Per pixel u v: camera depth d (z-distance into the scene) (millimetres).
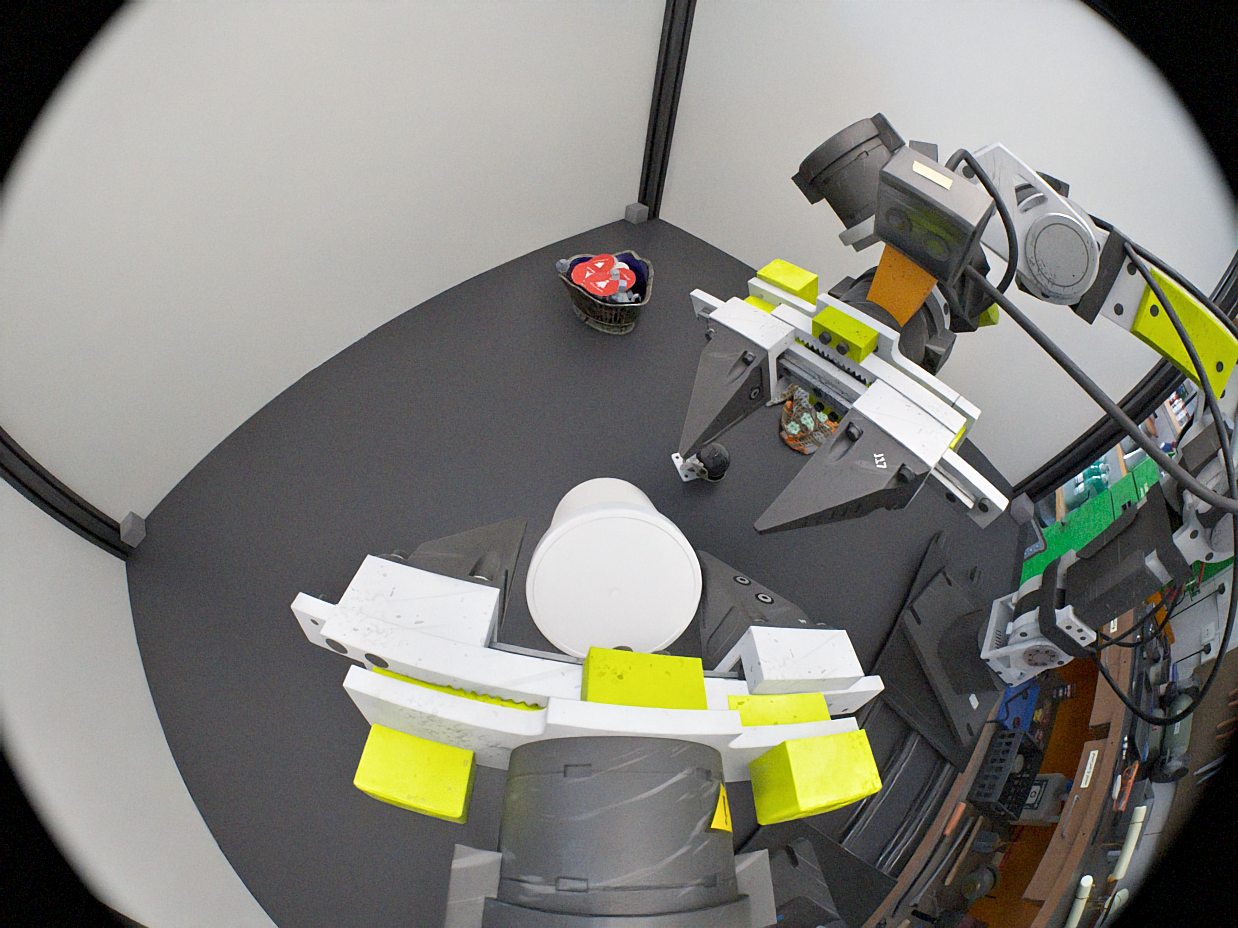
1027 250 97
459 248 560
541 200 601
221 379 366
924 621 344
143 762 125
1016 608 239
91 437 197
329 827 212
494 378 506
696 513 433
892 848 222
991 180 92
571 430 474
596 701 74
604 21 360
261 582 331
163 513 338
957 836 568
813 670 103
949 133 286
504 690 81
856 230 168
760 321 181
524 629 354
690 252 726
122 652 195
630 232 748
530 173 541
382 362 509
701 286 661
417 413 468
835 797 64
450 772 76
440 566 111
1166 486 85
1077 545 920
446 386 494
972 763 702
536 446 458
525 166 523
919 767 283
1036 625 197
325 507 390
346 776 249
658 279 658
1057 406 372
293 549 358
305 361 475
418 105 328
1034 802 465
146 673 220
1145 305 53
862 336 142
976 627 285
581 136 541
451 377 502
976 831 538
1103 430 287
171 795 133
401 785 69
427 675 80
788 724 94
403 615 89
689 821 57
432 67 294
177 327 268
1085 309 88
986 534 452
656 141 623
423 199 448
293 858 175
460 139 411
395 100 301
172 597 287
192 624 280
